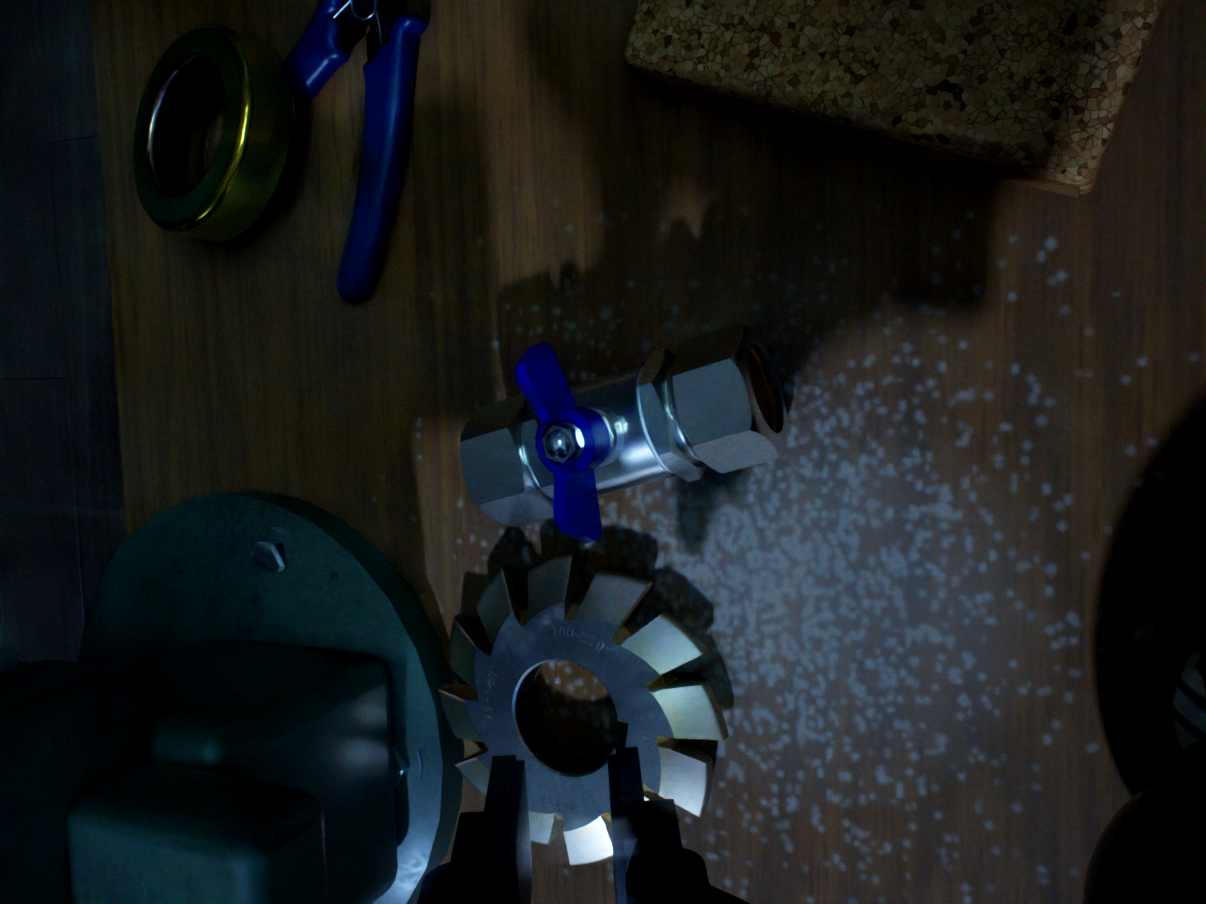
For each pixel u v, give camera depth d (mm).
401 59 298
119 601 346
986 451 249
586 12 282
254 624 322
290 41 324
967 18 215
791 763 277
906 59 221
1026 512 246
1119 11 204
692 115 272
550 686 305
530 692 304
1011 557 249
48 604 1593
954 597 255
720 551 279
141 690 247
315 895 218
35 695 227
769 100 236
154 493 366
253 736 250
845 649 268
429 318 311
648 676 277
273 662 294
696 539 282
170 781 228
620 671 280
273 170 304
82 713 230
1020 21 211
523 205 295
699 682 278
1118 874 199
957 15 216
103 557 1533
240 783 226
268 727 255
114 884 217
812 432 266
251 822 207
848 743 270
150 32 347
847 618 267
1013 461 247
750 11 234
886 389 257
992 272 245
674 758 277
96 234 1480
